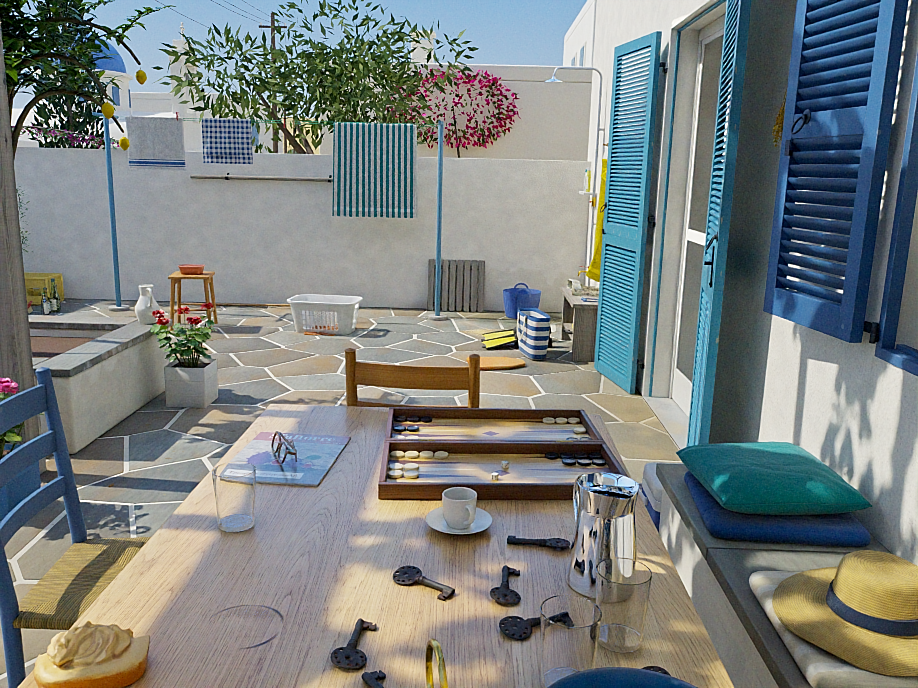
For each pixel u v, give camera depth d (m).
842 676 1.397
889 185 2.023
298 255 7.679
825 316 2.182
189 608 1.092
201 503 1.428
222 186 7.555
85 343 4.089
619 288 5.061
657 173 4.664
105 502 3.202
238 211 7.602
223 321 6.887
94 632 0.943
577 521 1.164
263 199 7.572
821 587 1.659
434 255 7.646
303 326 6.716
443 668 0.478
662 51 4.627
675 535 2.338
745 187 3.116
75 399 3.668
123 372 4.163
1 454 3.006
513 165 7.445
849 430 2.199
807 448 2.470
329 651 1.003
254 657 0.987
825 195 2.190
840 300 2.146
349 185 7.163
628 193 4.890
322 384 4.986
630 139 4.886
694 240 4.452
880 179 1.987
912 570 1.548
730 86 2.954
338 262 7.684
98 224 7.663
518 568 1.224
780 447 2.214
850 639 1.473
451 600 1.128
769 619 1.647
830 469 2.105
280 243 7.658
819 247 2.217
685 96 4.513
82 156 7.527
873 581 1.497
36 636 2.287
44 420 3.651
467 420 1.917
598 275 6.143
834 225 2.154
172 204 7.603
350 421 1.907
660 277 4.722
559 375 5.348
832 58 2.155
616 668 0.869
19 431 3.059
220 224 7.633
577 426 1.892
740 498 1.984
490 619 1.083
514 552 1.275
